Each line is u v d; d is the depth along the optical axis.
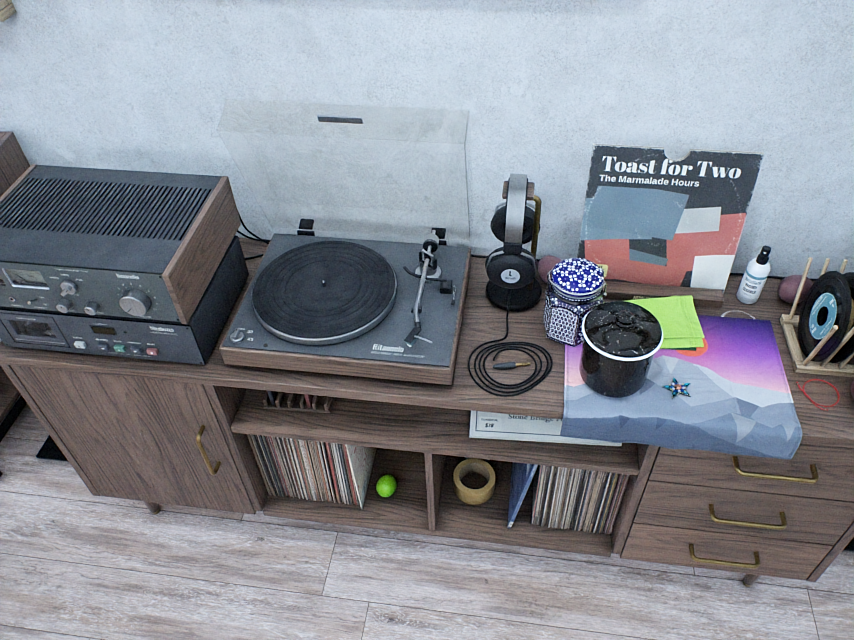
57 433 1.629
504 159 1.491
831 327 1.291
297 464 1.663
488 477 1.781
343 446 1.580
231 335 1.350
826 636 1.692
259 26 1.358
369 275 1.435
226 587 1.816
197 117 1.525
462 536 1.703
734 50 1.263
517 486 1.672
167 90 1.488
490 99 1.398
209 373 1.383
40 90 1.533
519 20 1.279
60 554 1.892
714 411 1.285
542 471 1.543
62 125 1.591
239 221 1.492
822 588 1.773
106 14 1.385
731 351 1.386
